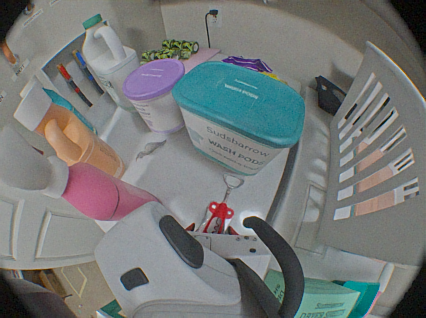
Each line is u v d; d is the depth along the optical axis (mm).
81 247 514
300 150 286
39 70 155
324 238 176
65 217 388
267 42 434
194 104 147
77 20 169
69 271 747
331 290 91
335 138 269
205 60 435
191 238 69
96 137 206
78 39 232
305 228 215
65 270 735
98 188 95
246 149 170
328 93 333
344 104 238
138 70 225
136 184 263
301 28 298
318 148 287
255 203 243
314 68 406
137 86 199
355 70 273
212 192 255
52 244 298
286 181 279
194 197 252
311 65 404
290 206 236
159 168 277
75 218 454
